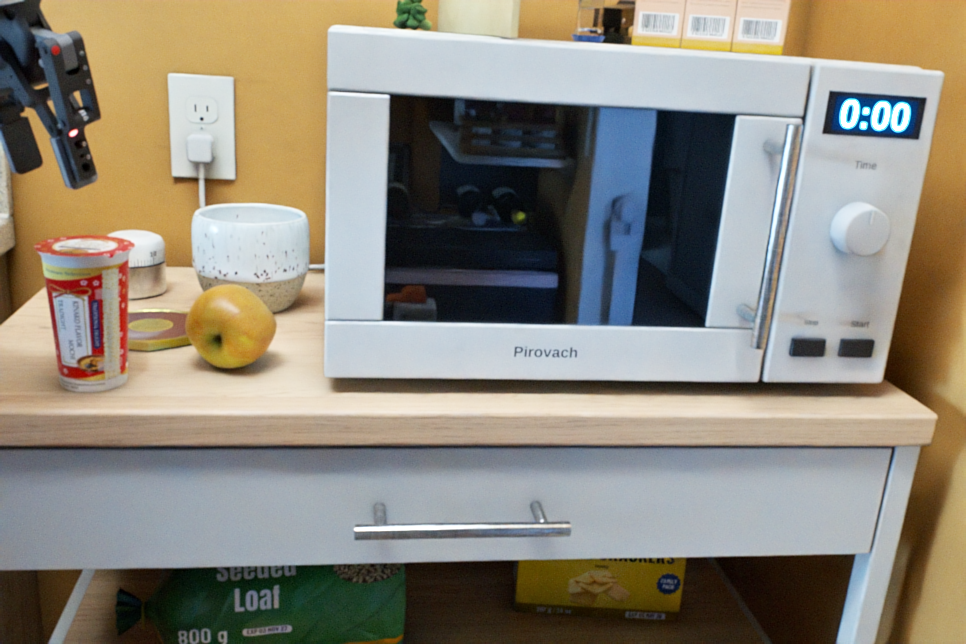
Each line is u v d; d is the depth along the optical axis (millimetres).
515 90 678
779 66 700
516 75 674
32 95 587
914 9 889
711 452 766
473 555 765
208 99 1024
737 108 706
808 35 1096
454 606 1054
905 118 726
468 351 736
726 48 784
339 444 709
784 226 695
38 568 713
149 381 734
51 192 1037
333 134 669
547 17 1054
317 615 901
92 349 694
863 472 794
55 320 689
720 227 735
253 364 785
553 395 762
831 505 800
